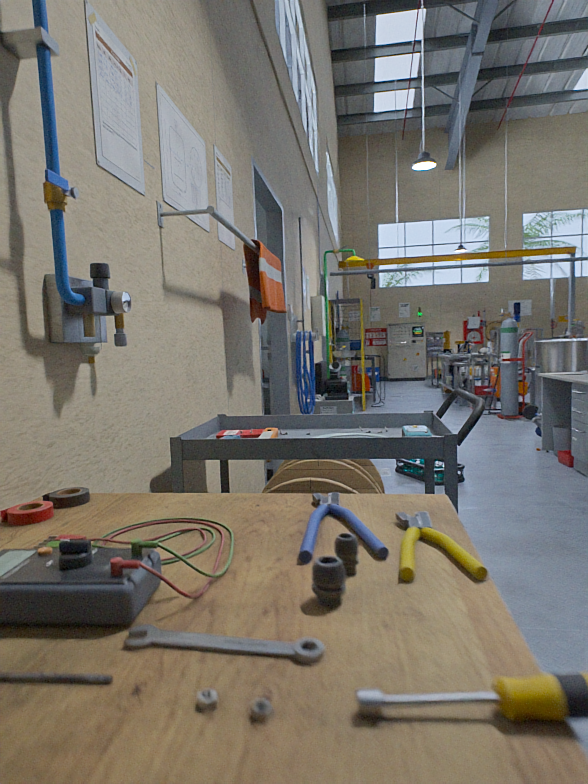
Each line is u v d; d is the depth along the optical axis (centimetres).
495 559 259.9
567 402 487.2
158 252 153.3
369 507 78.8
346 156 1442.2
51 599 47.3
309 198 599.0
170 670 40.8
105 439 119.6
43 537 71.4
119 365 127.2
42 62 89.6
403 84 1212.3
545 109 1334.6
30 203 95.1
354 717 34.9
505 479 405.1
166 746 33.1
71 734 34.5
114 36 129.0
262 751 32.4
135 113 139.3
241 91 267.1
